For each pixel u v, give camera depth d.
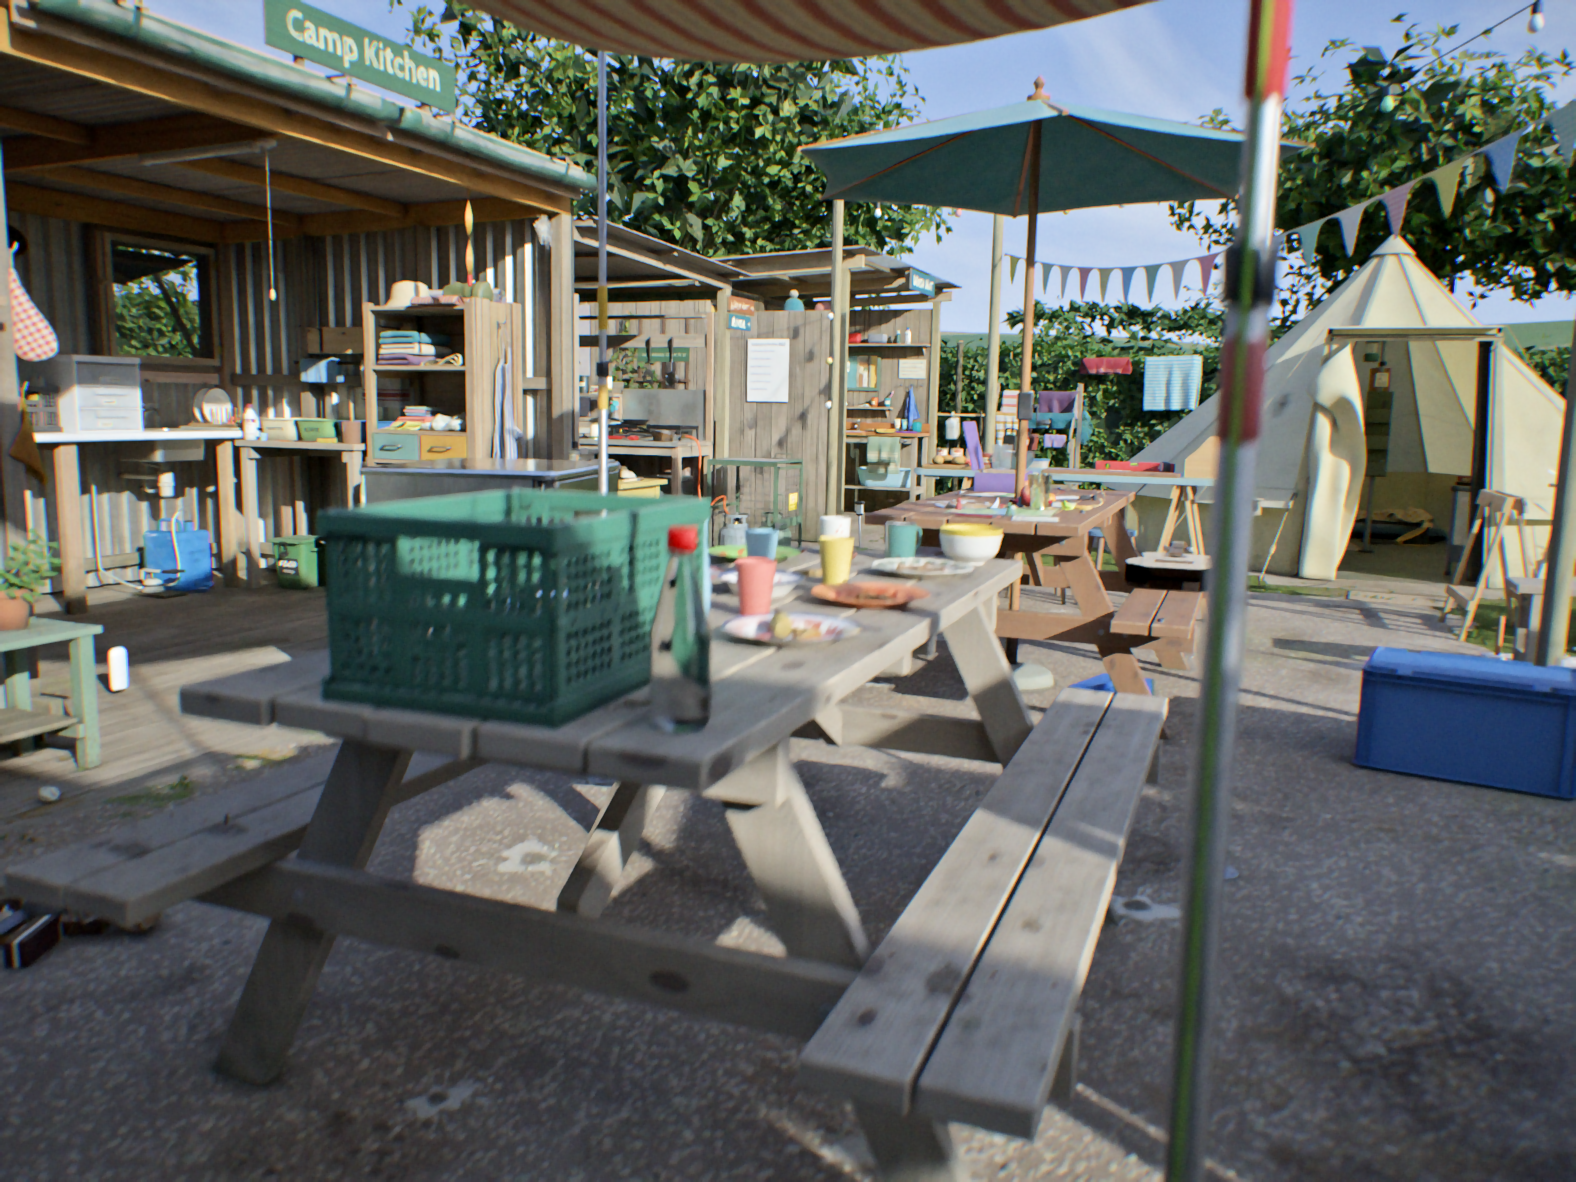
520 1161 1.738
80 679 3.468
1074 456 13.591
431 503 1.576
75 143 4.974
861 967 1.489
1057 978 1.397
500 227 6.583
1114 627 3.791
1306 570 8.004
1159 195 5.034
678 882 2.762
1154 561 4.599
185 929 2.472
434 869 2.812
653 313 9.968
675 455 8.048
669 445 8.035
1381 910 2.679
